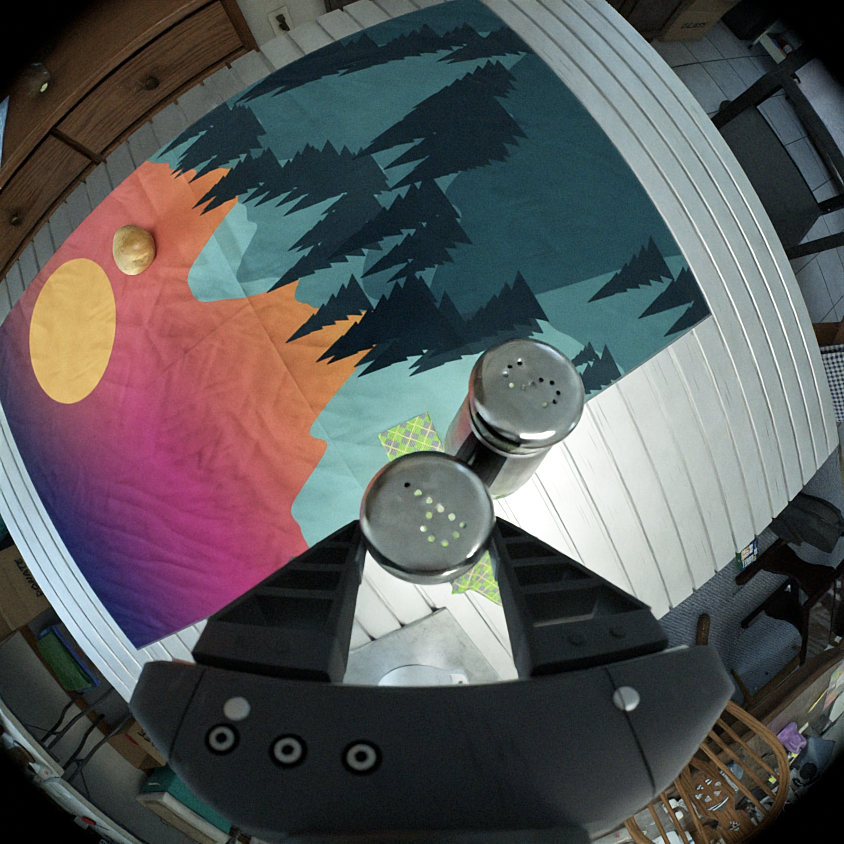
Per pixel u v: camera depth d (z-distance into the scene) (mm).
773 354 518
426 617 543
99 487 517
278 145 467
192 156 463
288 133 465
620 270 498
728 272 501
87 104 408
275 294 493
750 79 1120
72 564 533
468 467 136
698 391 521
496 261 495
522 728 57
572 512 536
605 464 529
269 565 535
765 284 507
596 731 54
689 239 494
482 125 471
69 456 510
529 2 437
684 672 62
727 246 500
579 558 557
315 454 518
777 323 511
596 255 496
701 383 520
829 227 1220
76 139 459
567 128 472
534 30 447
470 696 66
